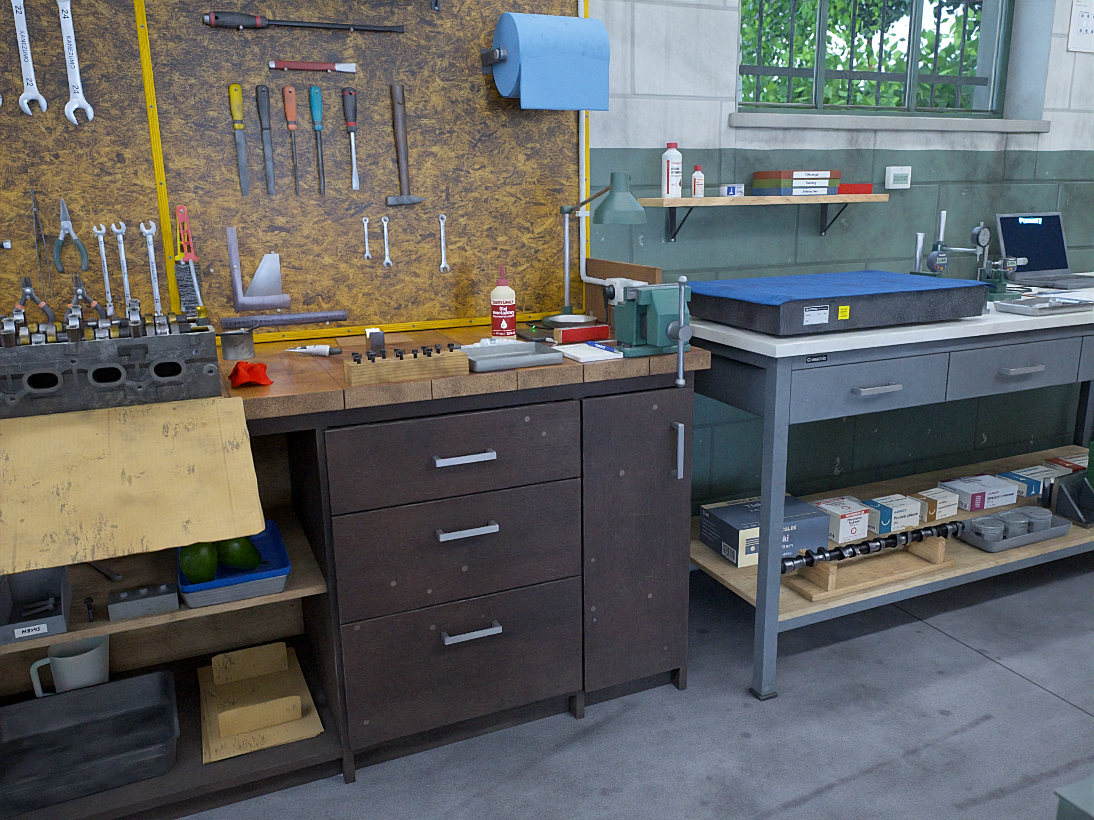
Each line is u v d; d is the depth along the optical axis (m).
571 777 1.876
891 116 3.005
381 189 2.182
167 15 1.914
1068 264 3.105
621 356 1.881
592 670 2.043
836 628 2.491
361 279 2.210
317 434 1.676
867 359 2.048
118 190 1.948
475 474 1.811
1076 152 3.190
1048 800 1.784
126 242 1.976
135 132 1.937
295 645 2.265
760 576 2.093
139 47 1.904
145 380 1.468
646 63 2.423
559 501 1.907
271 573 1.718
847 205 2.656
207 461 1.437
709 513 2.498
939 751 1.944
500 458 1.826
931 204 2.959
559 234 2.404
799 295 1.980
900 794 1.809
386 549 1.766
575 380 1.822
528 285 2.399
